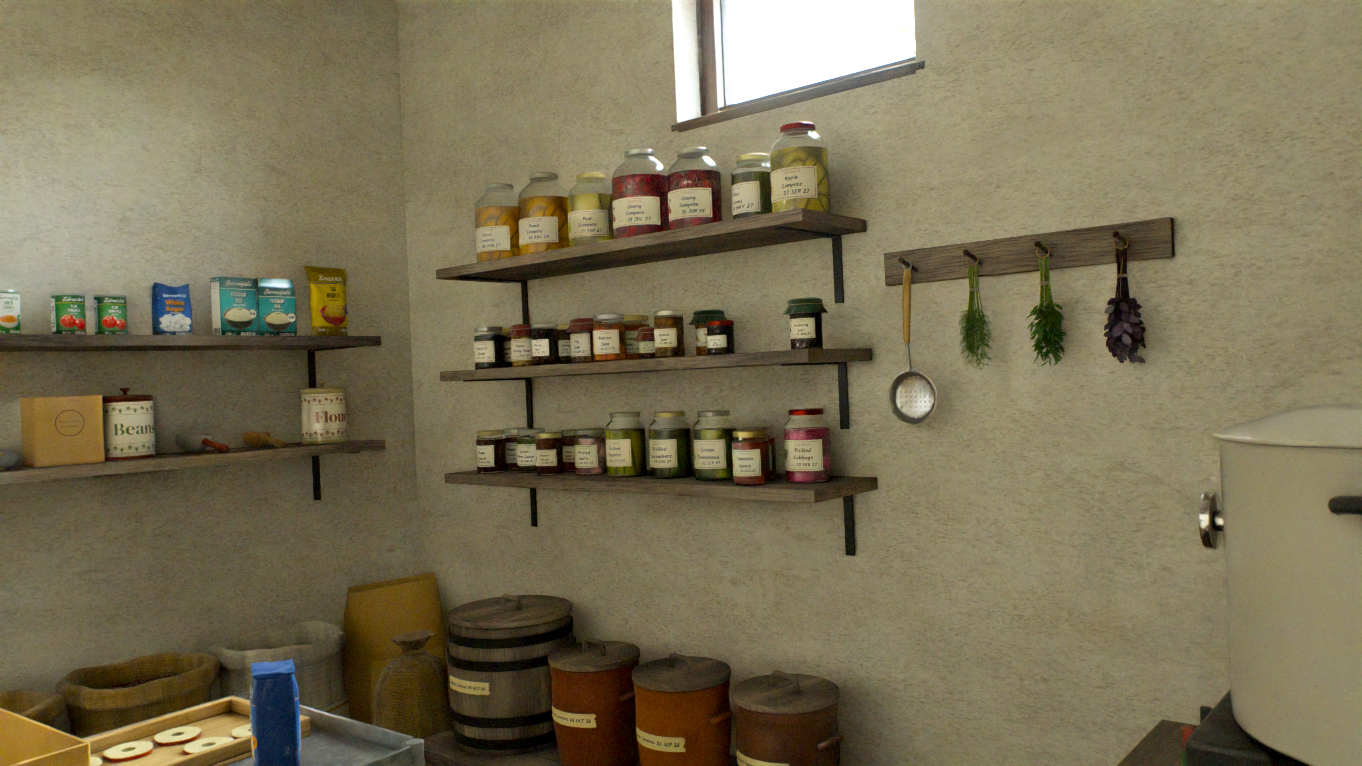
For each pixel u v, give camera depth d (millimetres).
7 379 2571
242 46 3078
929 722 2274
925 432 2263
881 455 2335
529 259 2690
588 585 2969
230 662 2658
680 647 2745
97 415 2561
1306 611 953
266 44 3137
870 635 2366
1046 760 2104
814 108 2428
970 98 2175
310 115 3243
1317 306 1774
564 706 2516
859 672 2387
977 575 2192
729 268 2605
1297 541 959
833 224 2230
